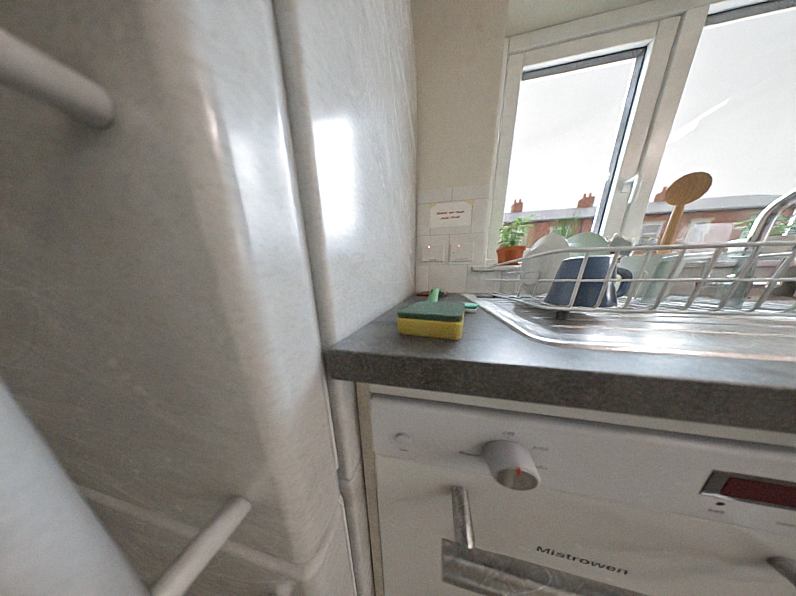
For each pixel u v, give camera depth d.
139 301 0.089
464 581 0.125
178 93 0.060
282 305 0.098
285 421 0.104
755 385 0.090
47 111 0.071
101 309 0.097
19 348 0.130
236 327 0.082
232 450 0.108
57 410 0.145
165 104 0.061
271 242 0.090
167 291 0.084
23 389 0.148
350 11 0.154
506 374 0.114
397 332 0.182
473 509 0.186
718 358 0.119
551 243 0.345
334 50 0.134
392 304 0.344
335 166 0.141
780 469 0.116
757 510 0.125
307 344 0.118
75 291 0.098
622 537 0.158
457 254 0.651
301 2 0.102
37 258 0.097
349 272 0.171
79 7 0.058
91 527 0.064
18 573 0.051
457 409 0.158
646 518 0.149
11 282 0.109
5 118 0.076
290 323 0.103
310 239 0.130
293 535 0.122
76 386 0.127
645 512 0.147
